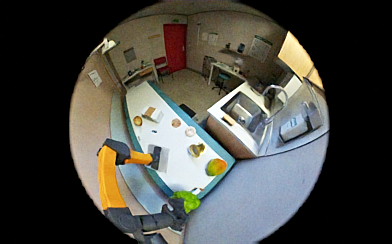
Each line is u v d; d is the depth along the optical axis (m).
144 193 0.249
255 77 1.095
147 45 0.903
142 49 0.907
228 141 0.578
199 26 0.818
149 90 0.881
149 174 0.447
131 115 0.672
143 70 1.268
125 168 0.270
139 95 0.832
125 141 0.458
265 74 0.960
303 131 0.093
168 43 1.285
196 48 1.624
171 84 2.039
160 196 0.351
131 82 1.440
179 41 1.422
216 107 0.537
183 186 0.440
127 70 1.057
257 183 0.220
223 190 0.393
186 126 0.668
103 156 0.073
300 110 0.144
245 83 0.815
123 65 0.840
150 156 0.375
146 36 0.621
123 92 1.034
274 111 0.508
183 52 1.943
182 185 0.443
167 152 0.541
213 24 0.633
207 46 1.375
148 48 1.009
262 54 0.668
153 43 0.966
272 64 0.659
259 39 0.421
